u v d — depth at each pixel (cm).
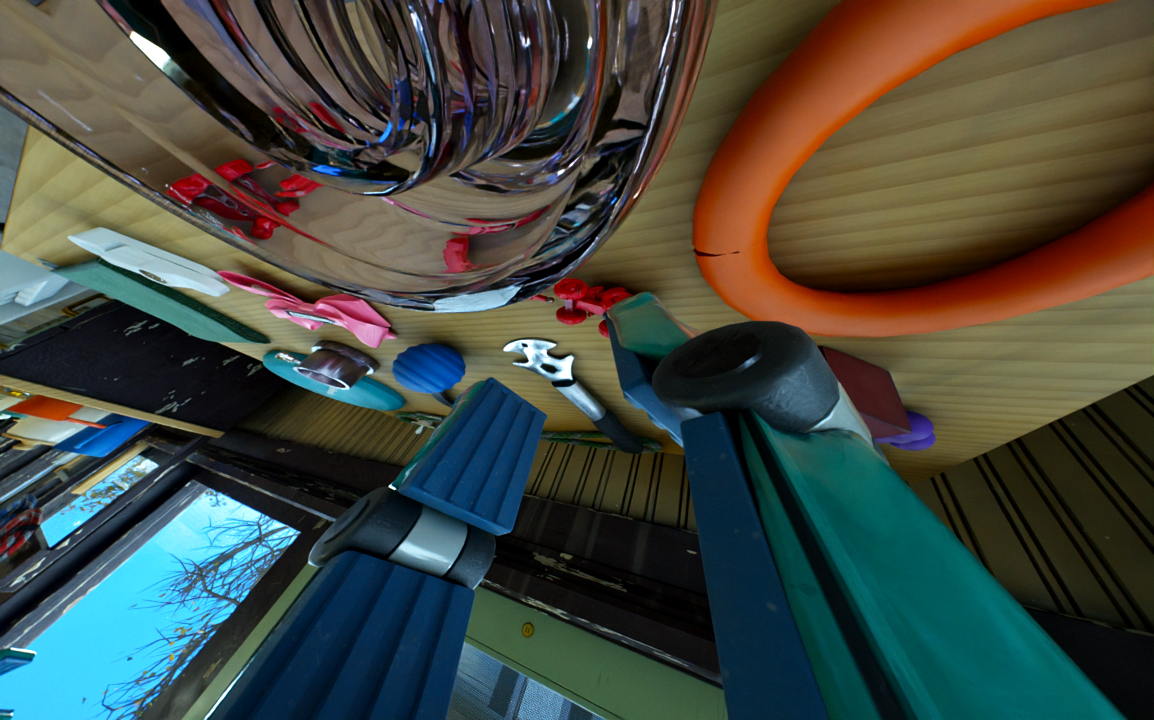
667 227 13.1
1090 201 9.3
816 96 7.1
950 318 11.5
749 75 8.5
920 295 11.9
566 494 50.7
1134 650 23.8
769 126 7.8
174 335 88.2
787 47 7.9
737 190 9.2
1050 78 7.4
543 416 9.3
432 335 27.6
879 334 13.0
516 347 25.5
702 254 12.0
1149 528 29.1
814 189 10.6
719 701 28.3
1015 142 8.5
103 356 78.3
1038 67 7.3
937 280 12.5
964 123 8.4
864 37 6.2
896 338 15.8
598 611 33.5
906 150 9.2
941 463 27.5
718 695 28.6
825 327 13.3
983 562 30.9
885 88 6.9
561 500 50.2
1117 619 26.0
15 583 68.9
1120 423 35.0
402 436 76.5
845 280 13.5
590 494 49.4
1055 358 14.6
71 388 74.5
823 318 13.0
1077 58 7.1
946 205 10.2
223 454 93.4
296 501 63.2
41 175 19.7
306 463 78.5
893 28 6.0
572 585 36.4
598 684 31.7
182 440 112.2
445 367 25.9
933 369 17.1
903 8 5.8
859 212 11.0
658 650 29.8
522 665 35.0
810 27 7.5
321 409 101.5
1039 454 35.3
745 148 8.4
